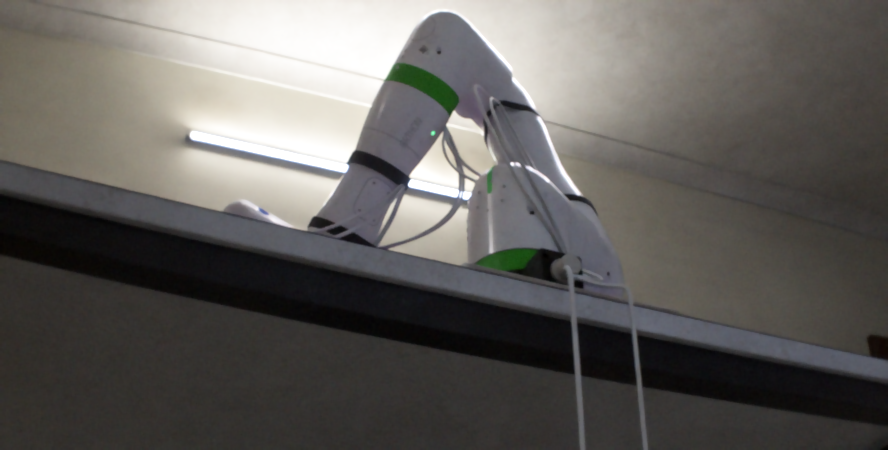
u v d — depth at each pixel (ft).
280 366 3.864
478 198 4.258
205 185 11.352
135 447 4.635
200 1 11.687
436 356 3.785
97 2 11.615
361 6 11.829
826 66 12.570
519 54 12.527
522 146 5.063
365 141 5.020
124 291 3.399
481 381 3.967
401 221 12.108
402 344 3.705
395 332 3.336
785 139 13.861
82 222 2.986
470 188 12.799
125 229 3.037
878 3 11.563
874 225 15.467
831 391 3.912
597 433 4.429
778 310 13.691
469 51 5.133
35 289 3.395
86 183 3.027
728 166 14.404
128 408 4.243
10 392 4.153
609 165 13.962
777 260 14.253
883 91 12.934
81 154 10.940
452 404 4.150
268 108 12.312
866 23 11.868
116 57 11.873
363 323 3.286
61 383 4.050
